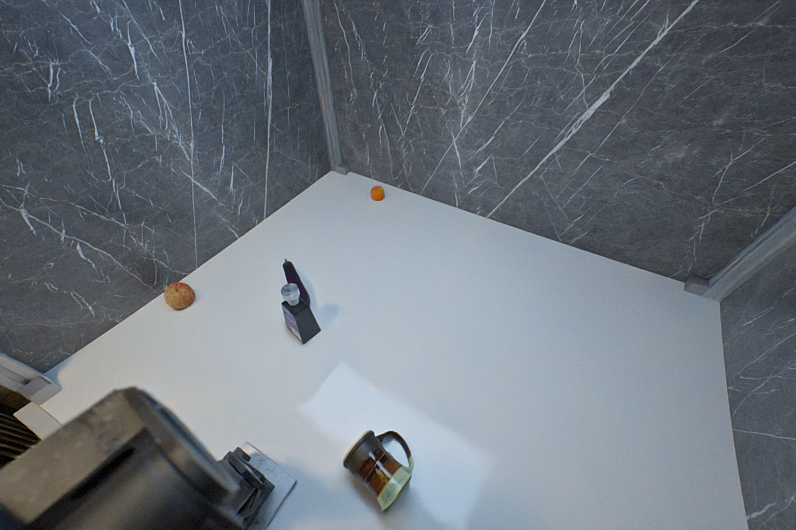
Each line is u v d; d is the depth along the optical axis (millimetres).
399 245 1181
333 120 1352
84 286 858
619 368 874
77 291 851
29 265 765
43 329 828
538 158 1047
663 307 1005
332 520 659
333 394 820
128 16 756
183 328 947
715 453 753
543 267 1111
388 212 1308
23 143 695
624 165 946
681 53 768
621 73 831
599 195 1027
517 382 844
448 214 1301
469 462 724
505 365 874
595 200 1042
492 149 1103
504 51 919
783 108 756
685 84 794
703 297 1032
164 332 939
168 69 842
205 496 232
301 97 1217
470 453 735
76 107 734
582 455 738
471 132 1104
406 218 1283
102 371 866
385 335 932
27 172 712
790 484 634
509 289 1047
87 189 793
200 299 1016
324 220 1273
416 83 1096
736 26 717
